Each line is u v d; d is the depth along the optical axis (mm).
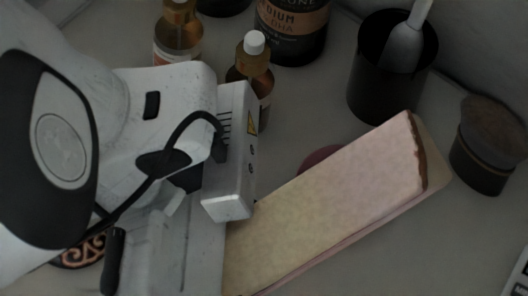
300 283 997
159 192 760
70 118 627
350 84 1070
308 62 1108
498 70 1077
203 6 1120
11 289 975
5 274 610
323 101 1092
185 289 741
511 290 990
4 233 582
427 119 1090
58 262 983
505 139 978
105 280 706
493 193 1045
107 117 692
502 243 1030
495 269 1016
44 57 659
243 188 707
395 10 1041
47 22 679
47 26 674
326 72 1109
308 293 992
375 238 1023
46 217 590
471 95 1006
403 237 1026
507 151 980
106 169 693
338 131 1077
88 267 990
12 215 579
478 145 1002
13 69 617
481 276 1012
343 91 1100
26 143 585
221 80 1096
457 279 1009
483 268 1016
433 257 1018
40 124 602
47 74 630
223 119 736
